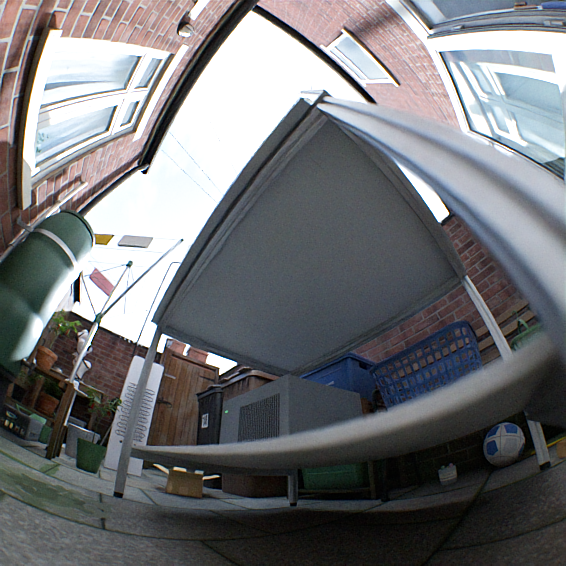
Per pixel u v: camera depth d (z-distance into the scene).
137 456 0.682
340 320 1.077
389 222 0.699
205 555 0.255
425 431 0.135
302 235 0.746
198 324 1.110
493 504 0.258
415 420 0.095
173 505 0.659
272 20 2.544
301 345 1.240
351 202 0.657
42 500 0.211
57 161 0.887
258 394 0.692
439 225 0.692
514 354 0.069
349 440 0.120
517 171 0.062
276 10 2.170
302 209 0.679
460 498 0.422
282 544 0.354
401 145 0.139
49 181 0.866
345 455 0.237
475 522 0.218
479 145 0.082
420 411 0.095
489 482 0.445
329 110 0.343
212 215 0.670
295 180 0.614
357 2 1.024
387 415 0.109
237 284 0.909
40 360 0.905
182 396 3.341
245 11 1.194
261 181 0.588
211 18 1.092
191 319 1.082
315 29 2.175
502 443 0.576
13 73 0.245
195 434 3.089
